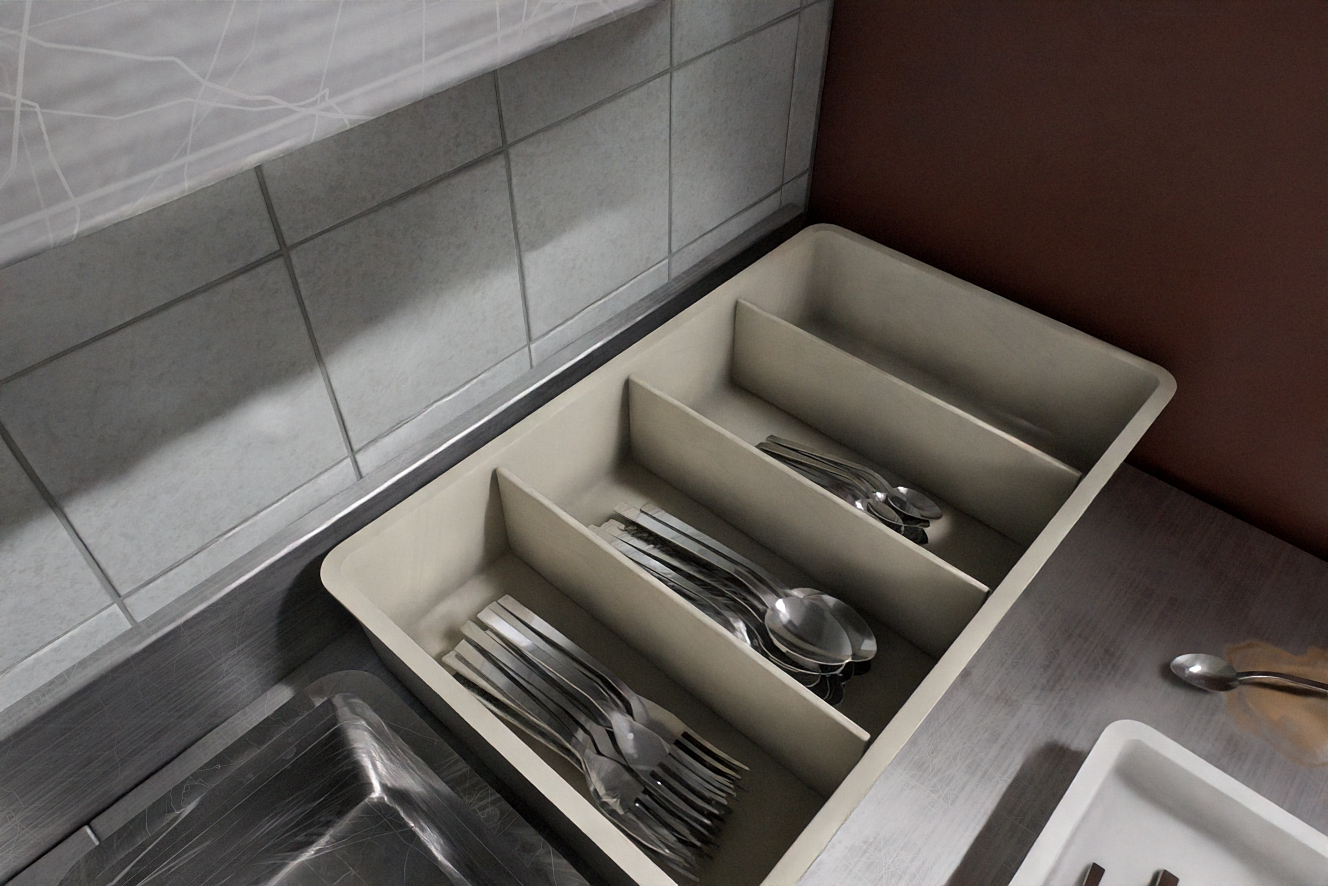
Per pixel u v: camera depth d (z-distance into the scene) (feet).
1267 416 2.269
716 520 2.341
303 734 1.632
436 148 1.759
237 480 1.780
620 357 2.302
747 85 2.401
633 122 2.139
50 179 0.320
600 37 1.937
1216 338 2.259
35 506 1.501
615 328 2.384
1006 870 1.756
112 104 0.324
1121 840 1.776
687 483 2.360
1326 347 2.096
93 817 1.823
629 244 2.347
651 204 2.336
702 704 1.979
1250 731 1.958
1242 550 2.301
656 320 2.482
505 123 1.858
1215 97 1.998
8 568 1.517
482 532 2.147
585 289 2.300
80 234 0.338
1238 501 2.436
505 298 2.099
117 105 0.325
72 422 1.481
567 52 1.889
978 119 2.402
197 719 1.909
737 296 2.531
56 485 1.511
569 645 1.973
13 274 1.314
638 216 2.320
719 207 2.572
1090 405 2.423
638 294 2.481
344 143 1.608
